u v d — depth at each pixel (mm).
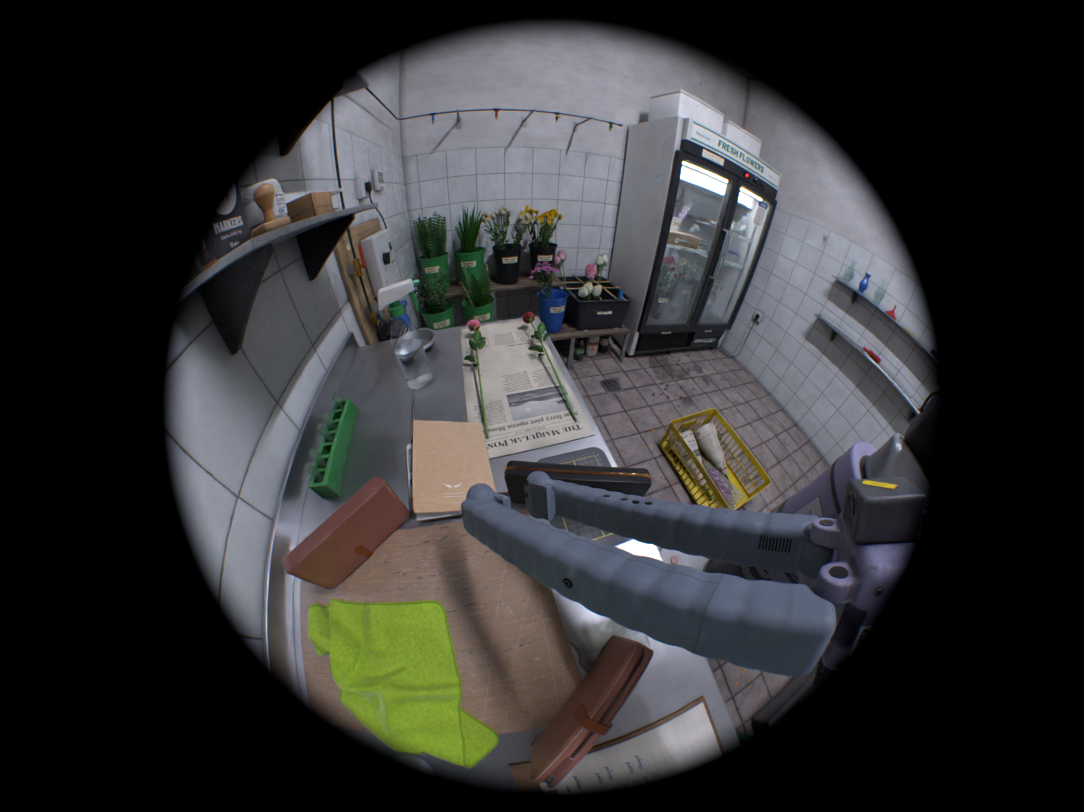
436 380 576
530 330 741
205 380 146
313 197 217
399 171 1011
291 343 363
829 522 81
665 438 1442
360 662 169
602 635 251
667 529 163
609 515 205
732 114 1020
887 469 206
